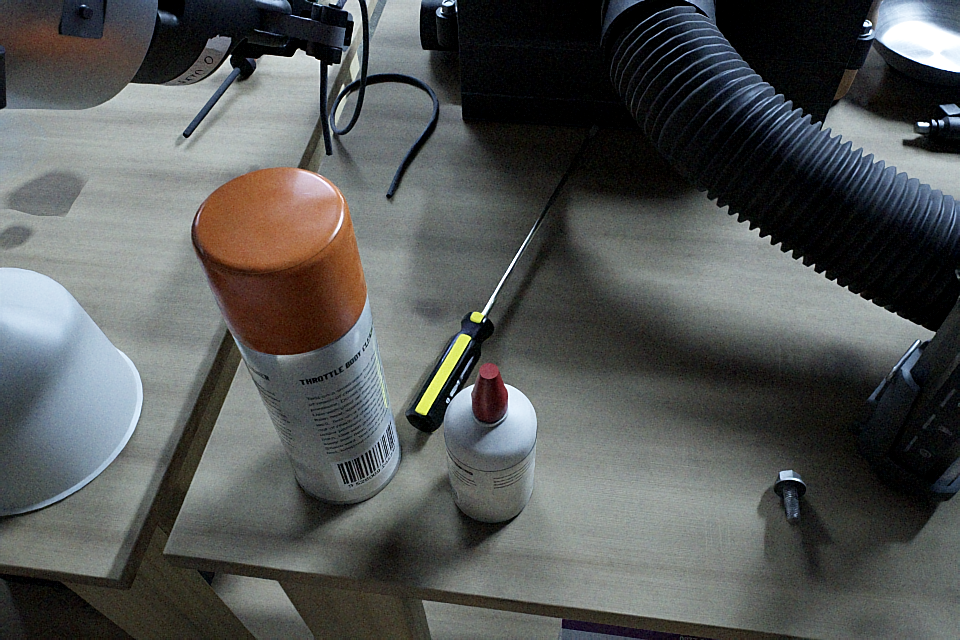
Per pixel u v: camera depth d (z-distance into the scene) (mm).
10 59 239
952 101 664
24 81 252
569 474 451
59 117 782
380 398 395
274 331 313
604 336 514
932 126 619
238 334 325
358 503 443
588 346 509
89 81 272
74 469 509
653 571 414
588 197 600
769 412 474
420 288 545
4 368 450
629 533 427
